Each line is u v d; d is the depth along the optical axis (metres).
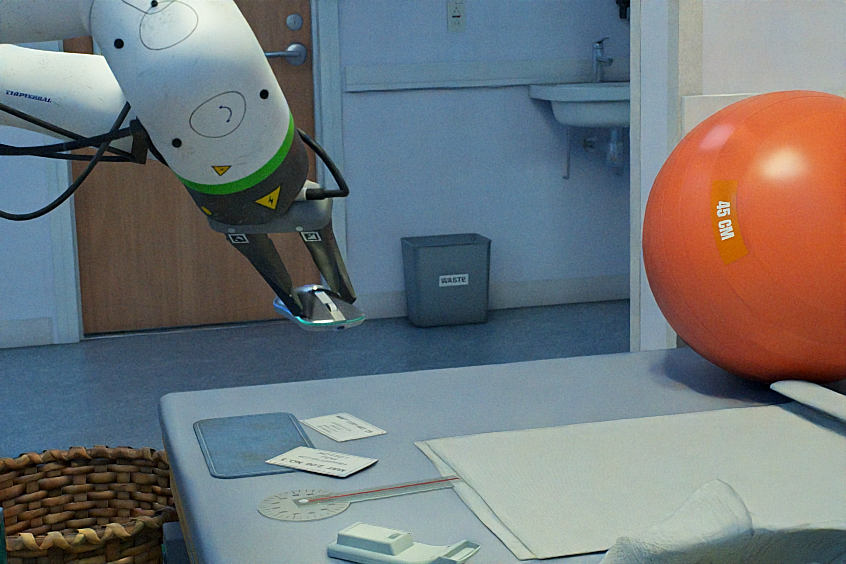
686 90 2.384
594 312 5.260
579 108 4.927
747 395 2.082
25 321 4.929
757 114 2.000
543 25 5.238
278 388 2.198
